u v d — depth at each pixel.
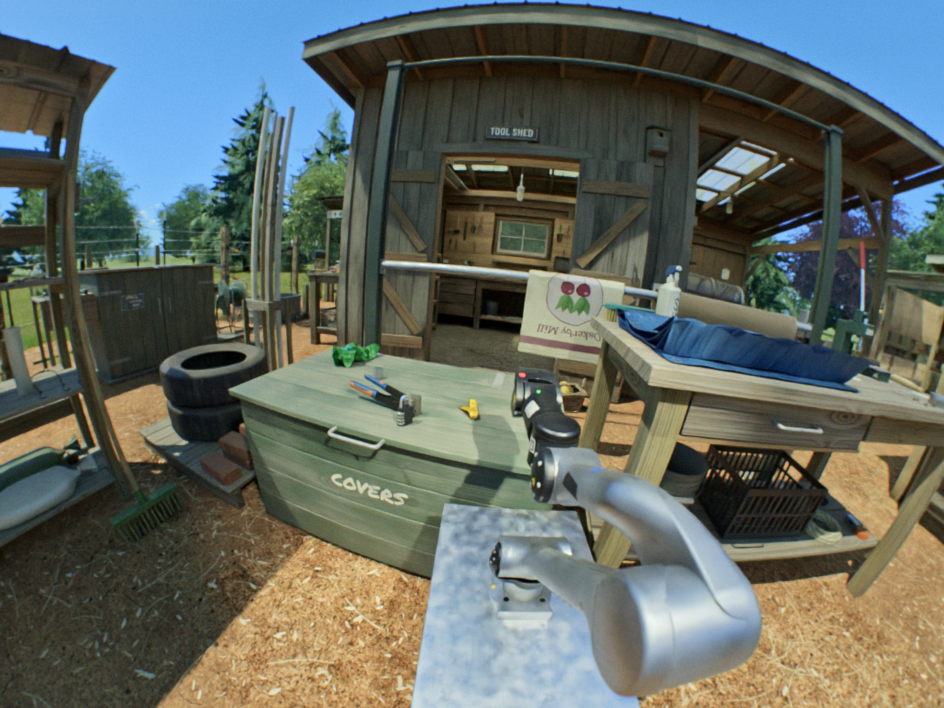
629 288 1.332
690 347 0.565
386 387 0.837
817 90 1.207
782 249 3.390
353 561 0.894
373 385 1.006
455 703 0.253
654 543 0.148
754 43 1.153
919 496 0.404
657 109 1.975
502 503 0.712
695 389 0.498
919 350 2.526
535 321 1.451
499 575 0.384
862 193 1.579
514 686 0.279
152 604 0.491
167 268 2.031
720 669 0.077
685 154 2.023
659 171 2.120
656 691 0.078
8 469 0.417
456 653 0.325
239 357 1.628
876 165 1.414
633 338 0.776
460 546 0.533
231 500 0.982
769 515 0.695
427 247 2.649
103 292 1.465
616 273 2.296
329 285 6.741
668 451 0.573
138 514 0.687
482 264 5.455
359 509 0.830
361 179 2.682
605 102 2.065
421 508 0.772
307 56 1.878
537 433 0.384
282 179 1.601
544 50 1.936
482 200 5.208
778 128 1.710
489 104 2.277
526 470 0.647
